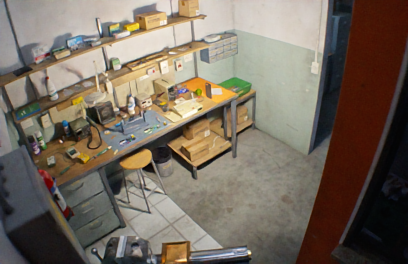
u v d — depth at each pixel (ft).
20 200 2.314
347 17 13.158
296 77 9.883
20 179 2.552
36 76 6.924
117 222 8.340
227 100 9.330
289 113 10.908
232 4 10.567
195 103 8.878
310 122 10.277
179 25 9.435
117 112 8.912
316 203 4.239
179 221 8.879
